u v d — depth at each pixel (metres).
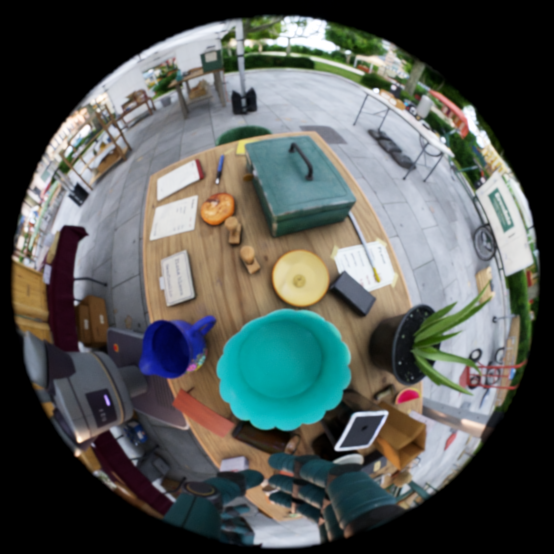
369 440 0.181
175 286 0.368
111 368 0.440
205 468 0.792
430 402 0.320
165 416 0.681
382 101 0.862
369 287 0.389
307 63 2.530
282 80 2.225
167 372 0.245
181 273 0.375
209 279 0.387
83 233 0.702
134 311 1.080
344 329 0.370
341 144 1.477
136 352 0.758
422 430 0.153
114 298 1.093
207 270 0.391
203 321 0.274
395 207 1.310
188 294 0.365
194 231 0.411
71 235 0.570
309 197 0.332
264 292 0.383
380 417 0.192
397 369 0.243
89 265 1.150
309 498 0.061
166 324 0.304
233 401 0.243
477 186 0.808
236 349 0.318
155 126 1.709
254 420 0.229
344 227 0.419
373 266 0.391
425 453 0.699
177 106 1.911
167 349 0.316
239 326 0.368
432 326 0.209
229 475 0.098
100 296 1.089
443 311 0.206
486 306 1.124
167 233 0.409
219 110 1.681
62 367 0.157
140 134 1.693
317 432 0.315
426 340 0.219
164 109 1.956
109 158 1.222
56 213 1.464
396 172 1.435
